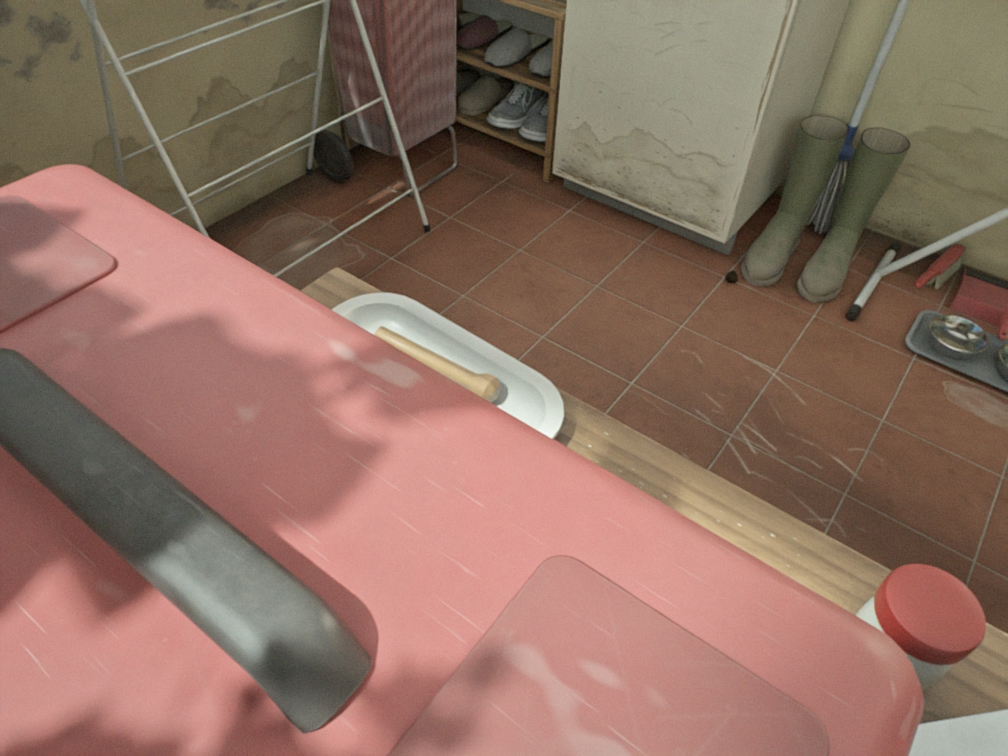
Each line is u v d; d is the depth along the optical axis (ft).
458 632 0.606
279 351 0.827
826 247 6.291
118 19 5.296
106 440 0.658
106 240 0.960
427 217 6.951
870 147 6.104
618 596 0.626
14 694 0.562
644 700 0.566
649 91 5.949
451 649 0.596
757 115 5.523
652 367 5.651
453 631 0.607
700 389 5.505
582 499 0.701
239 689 0.569
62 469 0.634
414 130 6.846
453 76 6.940
